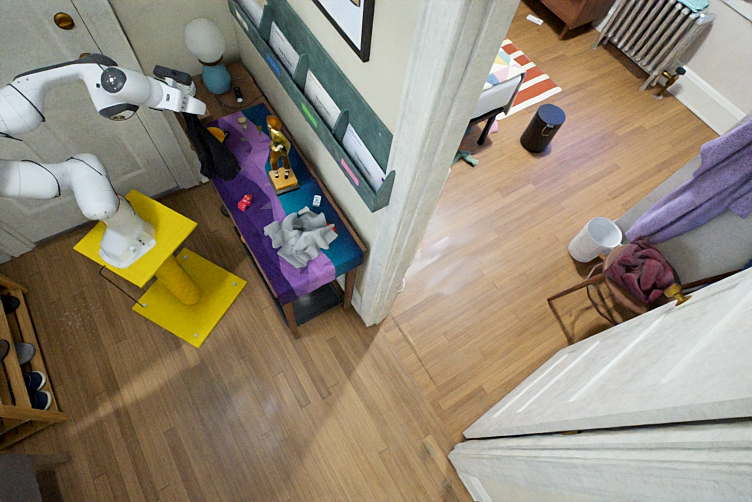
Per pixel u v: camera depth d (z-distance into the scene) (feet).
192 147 5.752
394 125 3.335
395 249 4.643
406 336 7.495
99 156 6.810
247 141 5.806
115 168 7.173
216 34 5.373
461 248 8.395
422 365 7.292
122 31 5.380
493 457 4.823
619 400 3.342
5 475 4.776
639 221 7.241
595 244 7.823
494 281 8.135
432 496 6.421
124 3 5.200
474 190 9.060
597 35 11.842
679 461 2.280
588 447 3.244
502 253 8.428
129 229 4.945
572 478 3.342
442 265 8.188
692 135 10.405
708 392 2.475
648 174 9.707
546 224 8.835
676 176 6.673
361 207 4.945
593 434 3.464
